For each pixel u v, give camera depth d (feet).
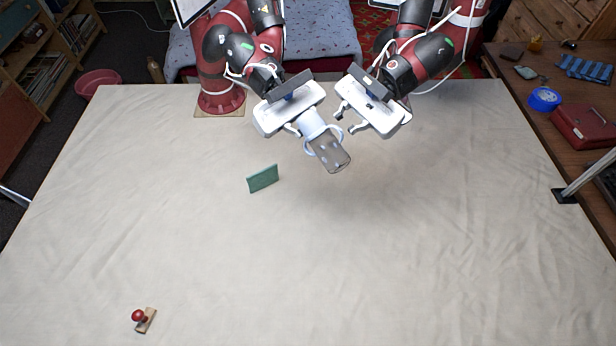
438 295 3.040
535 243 3.352
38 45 7.835
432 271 3.177
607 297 3.028
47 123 8.044
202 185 3.812
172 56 7.757
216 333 2.853
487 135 4.275
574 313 2.944
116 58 9.701
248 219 3.535
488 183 3.809
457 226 3.472
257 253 3.298
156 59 9.666
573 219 3.519
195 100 4.728
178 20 3.315
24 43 7.886
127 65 9.489
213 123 4.438
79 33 9.390
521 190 3.748
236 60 2.565
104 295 3.057
